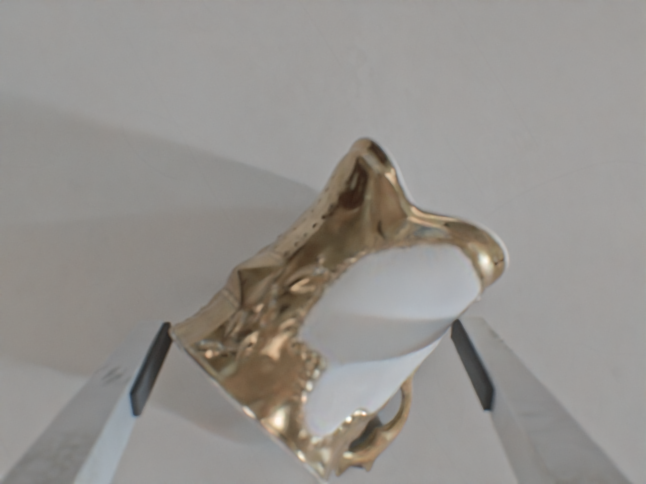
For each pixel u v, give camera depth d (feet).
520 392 0.383
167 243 0.627
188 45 0.681
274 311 0.442
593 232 0.682
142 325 0.482
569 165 0.699
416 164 0.678
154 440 0.582
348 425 0.451
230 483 0.580
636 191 0.701
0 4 0.668
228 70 0.679
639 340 0.659
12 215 0.616
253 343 0.431
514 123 0.703
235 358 0.426
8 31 0.661
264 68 0.684
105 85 0.659
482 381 0.408
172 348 0.603
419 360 0.487
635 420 0.638
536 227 0.676
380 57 0.704
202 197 0.642
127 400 0.391
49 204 0.623
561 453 0.323
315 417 0.428
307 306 0.439
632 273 0.676
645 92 0.733
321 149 0.669
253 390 0.418
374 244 0.456
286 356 0.428
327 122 0.678
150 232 0.628
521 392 0.383
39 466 0.313
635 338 0.659
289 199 0.652
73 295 0.604
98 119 0.649
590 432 0.630
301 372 0.426
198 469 0.580
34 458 0.319
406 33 0.715
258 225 0.642
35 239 0.613
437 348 0.632
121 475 0.571
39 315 0.596
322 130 0.675
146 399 0.415
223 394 0.412
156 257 0.622
